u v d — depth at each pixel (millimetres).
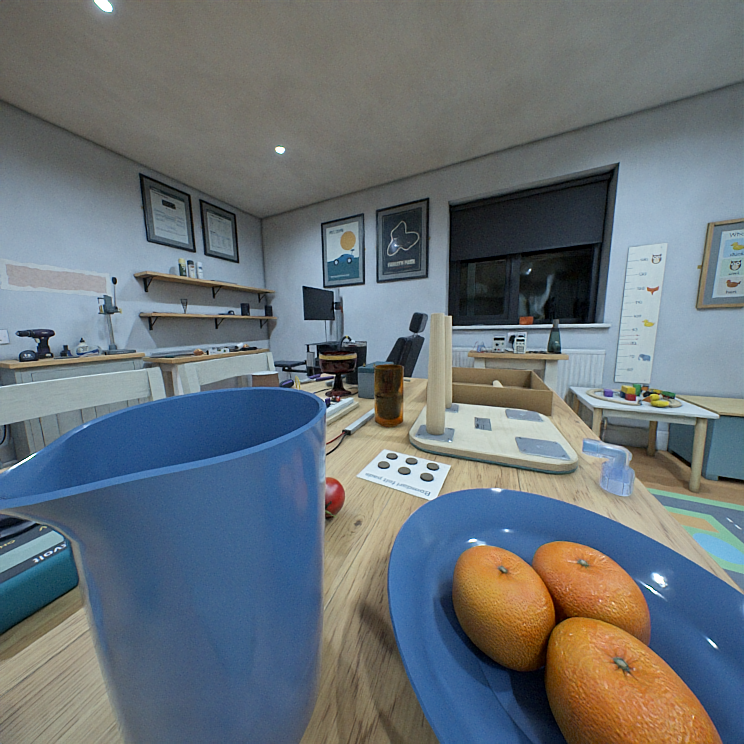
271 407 196
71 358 1711
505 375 901
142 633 92
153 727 101
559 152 2034
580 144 1974
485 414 578
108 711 150
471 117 1839
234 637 102
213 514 91
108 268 2114
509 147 2160
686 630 167
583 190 2098
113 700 105
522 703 146
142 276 2269
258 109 1734
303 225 3176
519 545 237
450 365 606
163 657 94
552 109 1785
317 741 138
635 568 199
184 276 2498
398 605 163
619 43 1370
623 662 127
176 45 1335
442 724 115
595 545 220
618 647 133
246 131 1925
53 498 71
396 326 2806
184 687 98
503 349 2032
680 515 1299
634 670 125
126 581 88
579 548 190
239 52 1375
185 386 821
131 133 1921
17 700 155
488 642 156
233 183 2607
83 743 139
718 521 1255
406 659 132
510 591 160
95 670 168
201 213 2749
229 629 100
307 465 119
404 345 2149
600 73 1533
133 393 707
